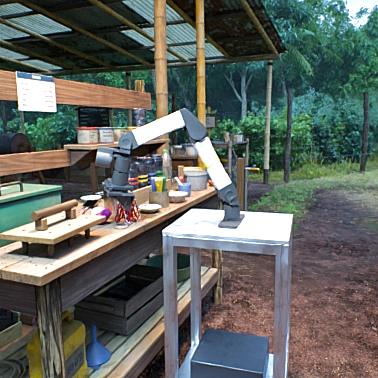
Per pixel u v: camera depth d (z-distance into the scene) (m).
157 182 1.701
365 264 3.146
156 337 1.666
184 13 5.329
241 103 28.771
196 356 1.500
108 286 2.196
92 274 1.208
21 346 1.612
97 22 6.040
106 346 1.603
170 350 1.431
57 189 1.390
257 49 7.233
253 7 5.276
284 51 7.169
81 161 1.899
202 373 1.469
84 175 7.845
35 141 11.150
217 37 6.604
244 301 2.514
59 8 5.382
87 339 1.658
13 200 1.214
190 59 7.895
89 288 1.198
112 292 1.967
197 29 3.859
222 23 5.948
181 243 1.344
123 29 6.160
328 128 9.704
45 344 1.046
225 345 1.572
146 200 1.873
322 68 32.833
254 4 5.219
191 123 1.337
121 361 1.521
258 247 1.263
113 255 1.312
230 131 9.206
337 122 10.801
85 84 1.900
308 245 3.656
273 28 6.120
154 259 2.378
